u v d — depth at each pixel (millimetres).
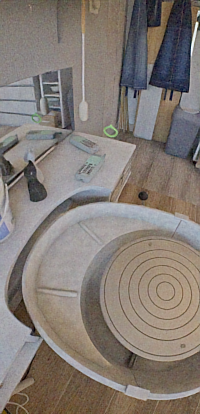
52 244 472
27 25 338
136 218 536
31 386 526
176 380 260
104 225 525
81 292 411
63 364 604
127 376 272
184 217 483
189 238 499
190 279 386
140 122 1807
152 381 265
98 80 828
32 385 529
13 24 303
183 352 278
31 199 473
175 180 1437
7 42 319
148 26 1159
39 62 443
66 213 488
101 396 518
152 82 1445
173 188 1367
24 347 344
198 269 403
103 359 299
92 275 502
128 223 533
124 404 493
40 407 468
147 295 363
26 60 399
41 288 387
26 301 328
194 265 411
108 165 601
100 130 1099
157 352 283
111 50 1154
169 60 1233
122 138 1892
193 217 1171
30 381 505
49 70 497
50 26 404
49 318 346
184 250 440
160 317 330
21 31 334
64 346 285
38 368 583
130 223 533
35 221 435
